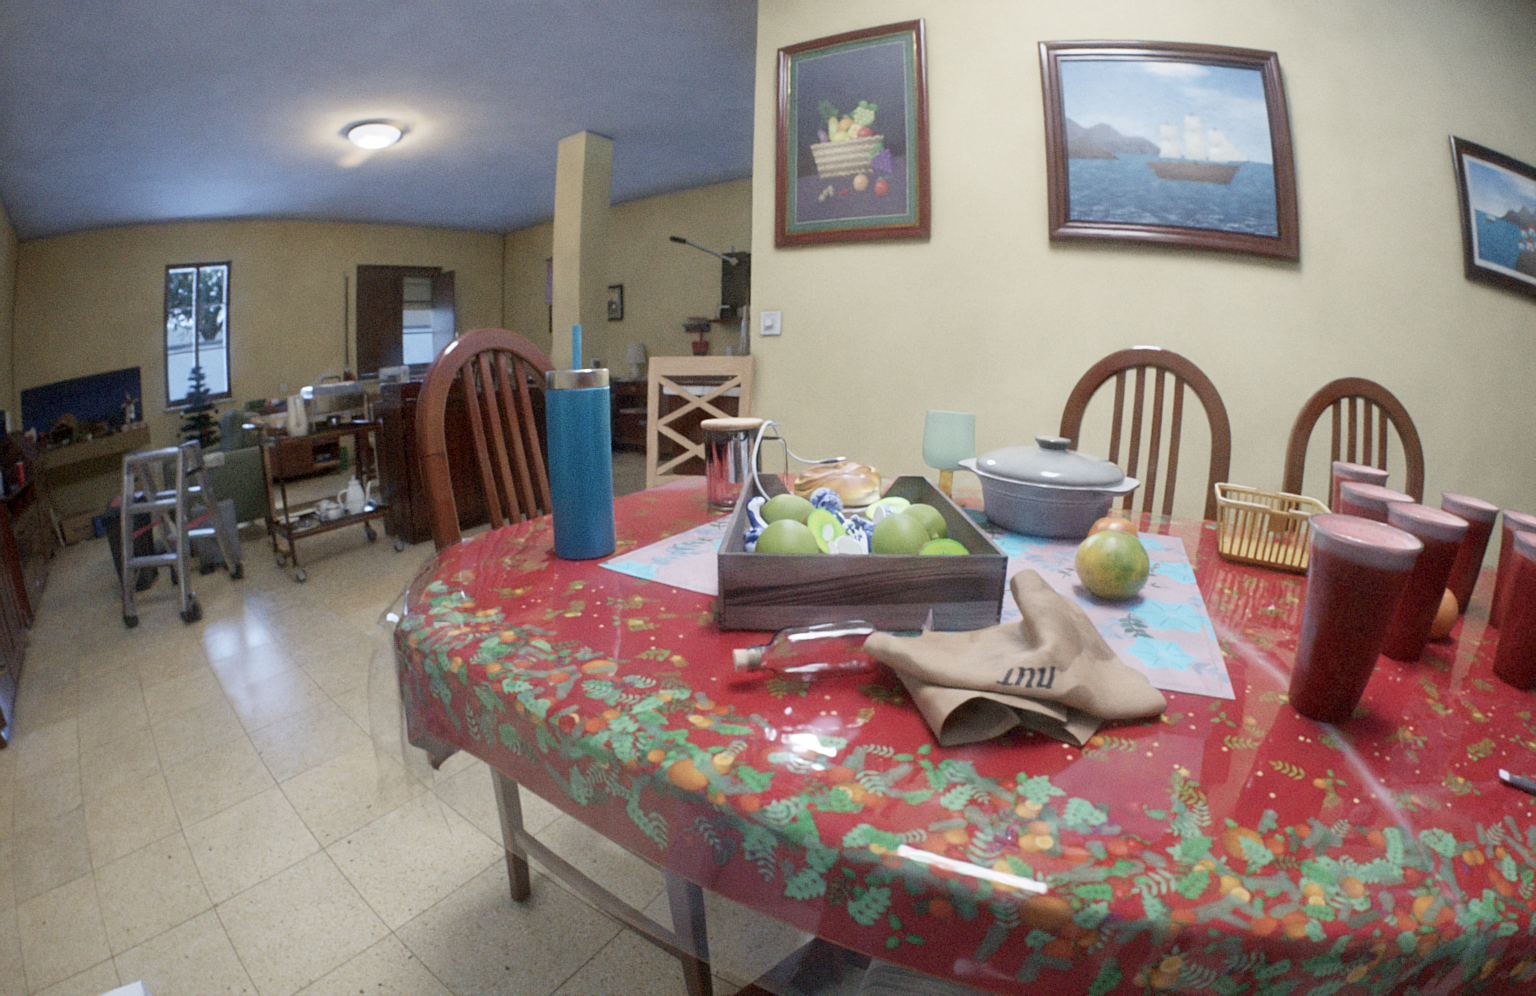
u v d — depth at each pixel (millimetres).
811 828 278
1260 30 1070
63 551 2333
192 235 3476
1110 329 1574
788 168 1967
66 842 542
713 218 5582
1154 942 197
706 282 5762
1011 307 1713
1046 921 222
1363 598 283
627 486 4715
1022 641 408
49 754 749
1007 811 284
